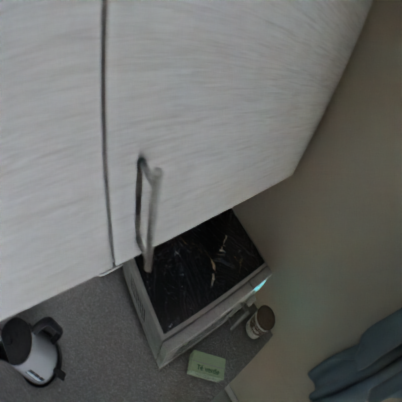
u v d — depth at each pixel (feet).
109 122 0.630
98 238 0.926
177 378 2.343
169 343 1.765
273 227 2.658
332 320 2.119
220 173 1.237
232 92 0.881
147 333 2.318
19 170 0.510
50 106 0.478
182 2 0.520
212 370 2.274
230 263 2.381
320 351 2.325
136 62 0.563
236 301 2.153
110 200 0.837
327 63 1.199
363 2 0.972
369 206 1.581
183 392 2.265
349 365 1.911
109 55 0.503
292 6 0.735
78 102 0.527
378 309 1.607
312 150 1.979
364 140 1.503
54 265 0.836
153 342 2.135
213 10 0.587
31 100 0.433
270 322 2.597
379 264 1.564
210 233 2.541
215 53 0.703
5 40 0.308
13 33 0.313
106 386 2.071
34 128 0.479
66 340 2.197
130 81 0.590
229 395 4.769
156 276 2.074
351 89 1.487
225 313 2.130
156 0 0.478
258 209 2.813
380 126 1.349
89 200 0.765
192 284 2.127
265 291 3.023
